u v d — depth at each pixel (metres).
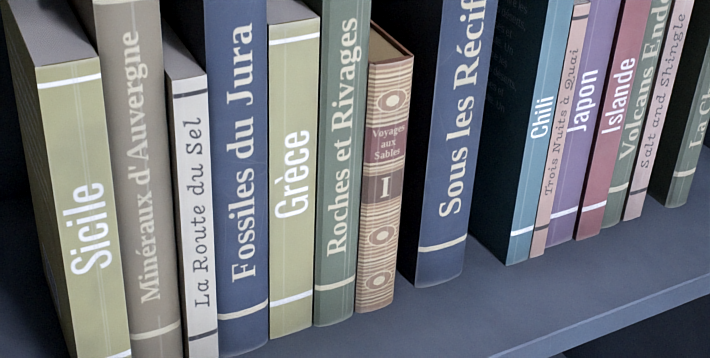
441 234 0.569
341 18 0.450
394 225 0.540
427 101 0.523
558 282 0.598
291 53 0.450
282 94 0.459
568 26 0.530
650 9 0.567
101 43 0.403
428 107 0.524
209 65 0.430
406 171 0.565
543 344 0.556
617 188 0.637
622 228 0.654
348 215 0.516
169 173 0.454
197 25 0.430
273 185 0.484
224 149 0.454
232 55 0.430
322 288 0.536
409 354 0.534
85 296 0.456
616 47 0.562
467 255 0.618
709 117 0.649
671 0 0.573
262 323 0.526
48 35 0.415
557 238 0.630
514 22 0.547
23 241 0.607
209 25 0.419
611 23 0.554
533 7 0.528
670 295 0.602
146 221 0.457
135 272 0.470
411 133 0.549
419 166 0.548
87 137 0.414
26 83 0.436
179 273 0.489
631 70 0.579
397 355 0.533
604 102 0.582
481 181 0.617
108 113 0.421
